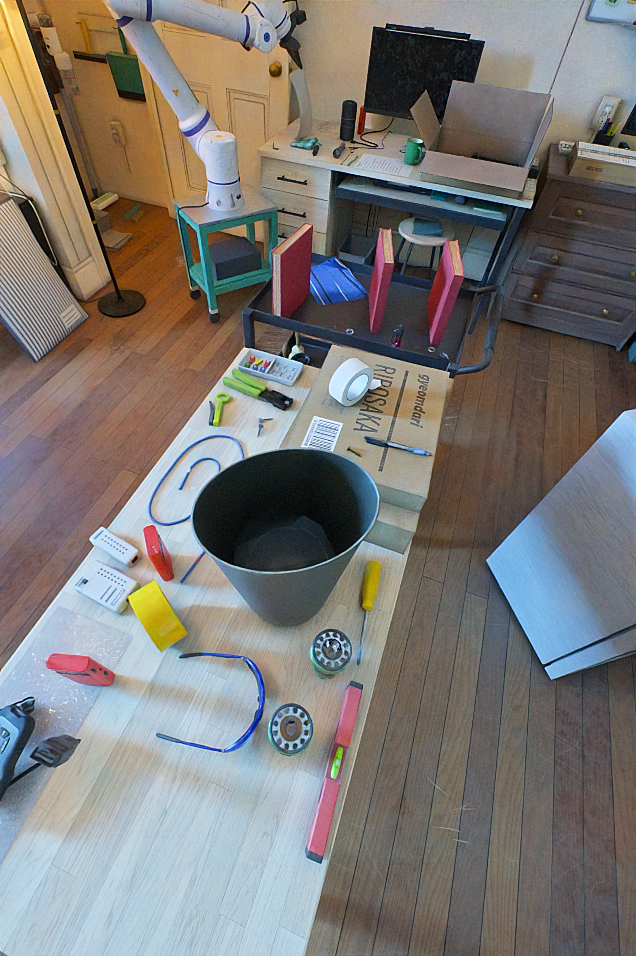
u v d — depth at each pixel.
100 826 0.612
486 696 1.410
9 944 0.542
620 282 2.276
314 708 0.712
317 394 0.934
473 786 1.265
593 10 1.909
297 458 0.672
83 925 0.554
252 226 2.519
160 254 2.968
